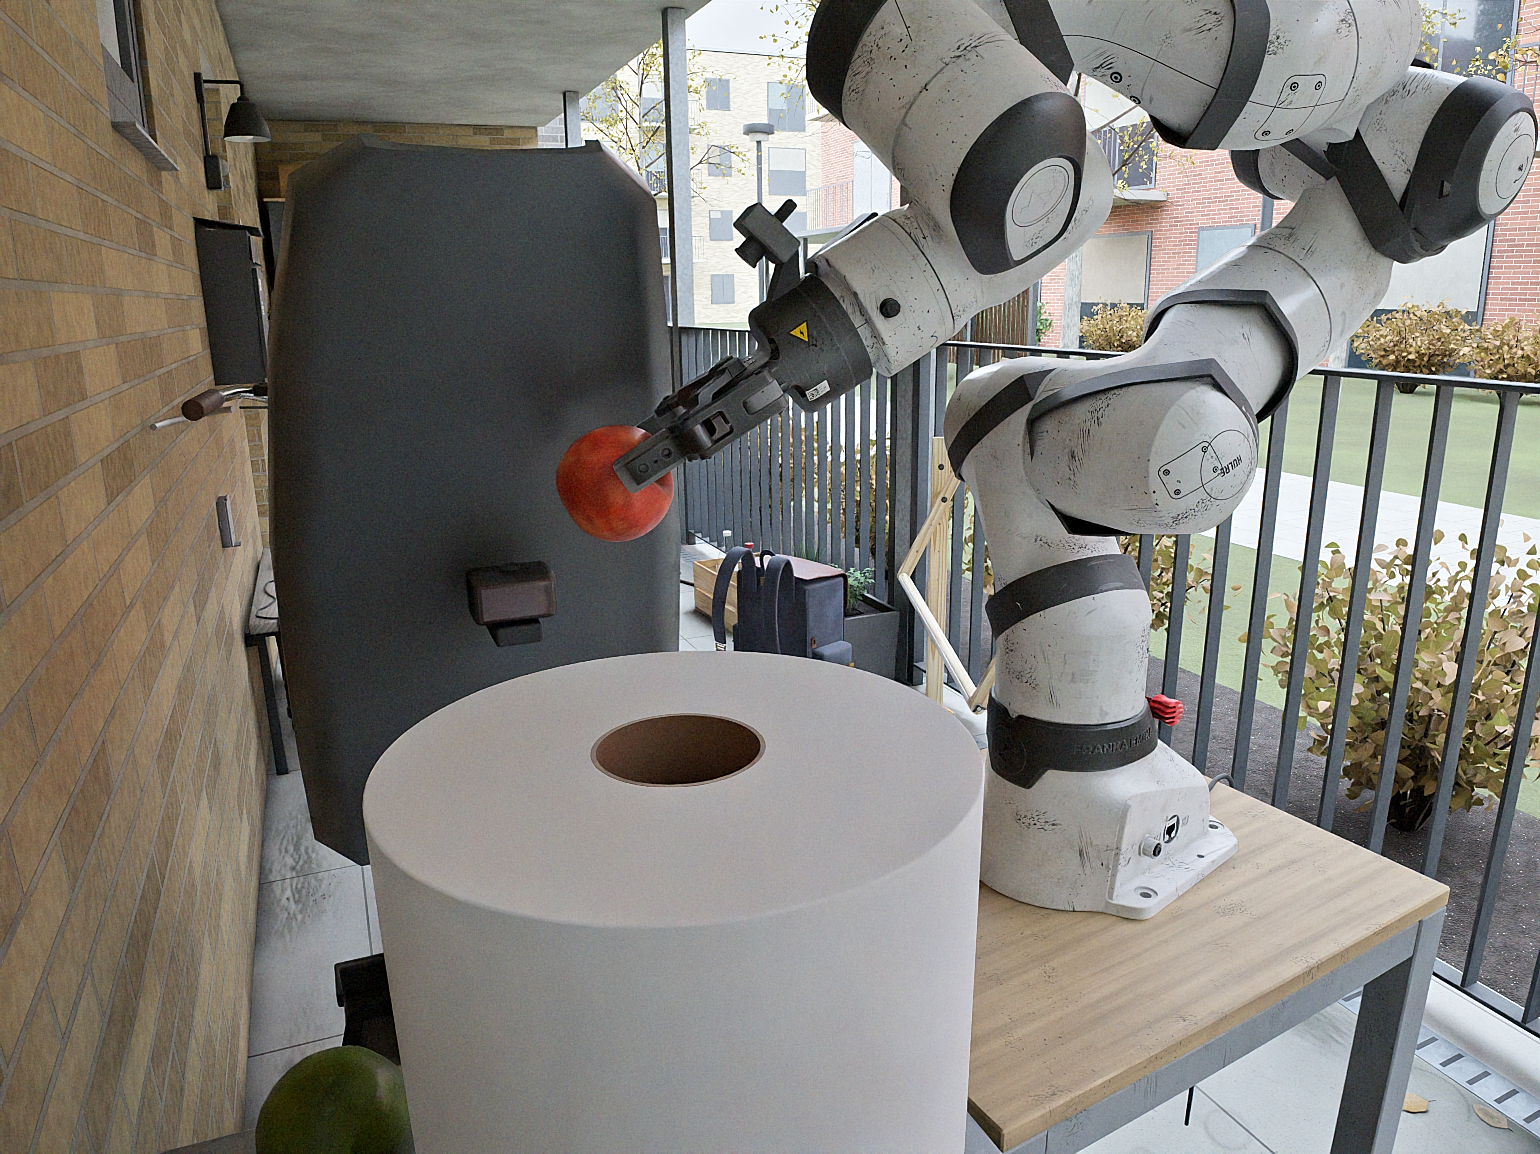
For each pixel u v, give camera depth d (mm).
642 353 706
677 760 359
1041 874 747
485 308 633
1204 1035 622
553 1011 246
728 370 613
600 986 242
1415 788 2298
